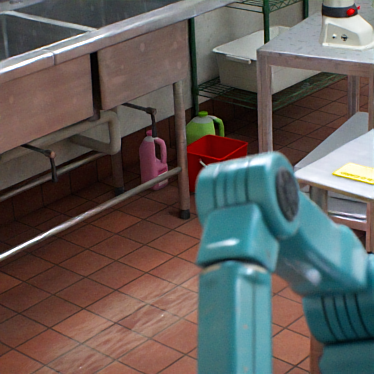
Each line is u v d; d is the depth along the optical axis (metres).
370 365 1.352
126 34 3.638
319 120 5.247
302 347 3.413
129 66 3.802
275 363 3.338
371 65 3.640
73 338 3.530
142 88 3.885
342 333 1.363
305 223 1.181
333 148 4.256
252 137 5.085
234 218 1.084
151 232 4.216
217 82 5.161
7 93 3.405
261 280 1.054
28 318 3.661
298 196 1.148
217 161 4.383
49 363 3.401
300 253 1.189
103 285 3.846
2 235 4.257
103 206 3.920
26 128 3.506
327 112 5.343
